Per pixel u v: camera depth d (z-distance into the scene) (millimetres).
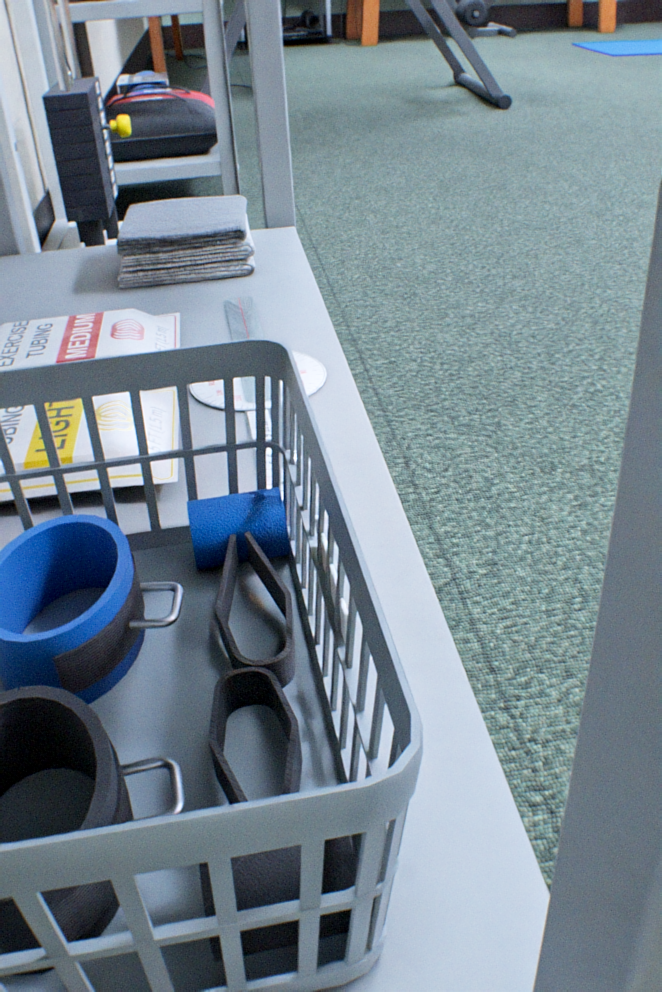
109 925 330
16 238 1097
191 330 851
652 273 121
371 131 2735
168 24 5432
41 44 1632
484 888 341
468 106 3073
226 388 503
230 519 499
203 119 1815
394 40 5311
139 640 462
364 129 2769
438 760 397
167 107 1808
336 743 393
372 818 241
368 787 232
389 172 2237
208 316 880
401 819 259
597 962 179
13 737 378
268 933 299
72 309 919
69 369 480
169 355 488
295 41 5553
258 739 408
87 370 482
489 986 308
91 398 491
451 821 369
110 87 2887
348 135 2694
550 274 1524
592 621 762
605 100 3095
